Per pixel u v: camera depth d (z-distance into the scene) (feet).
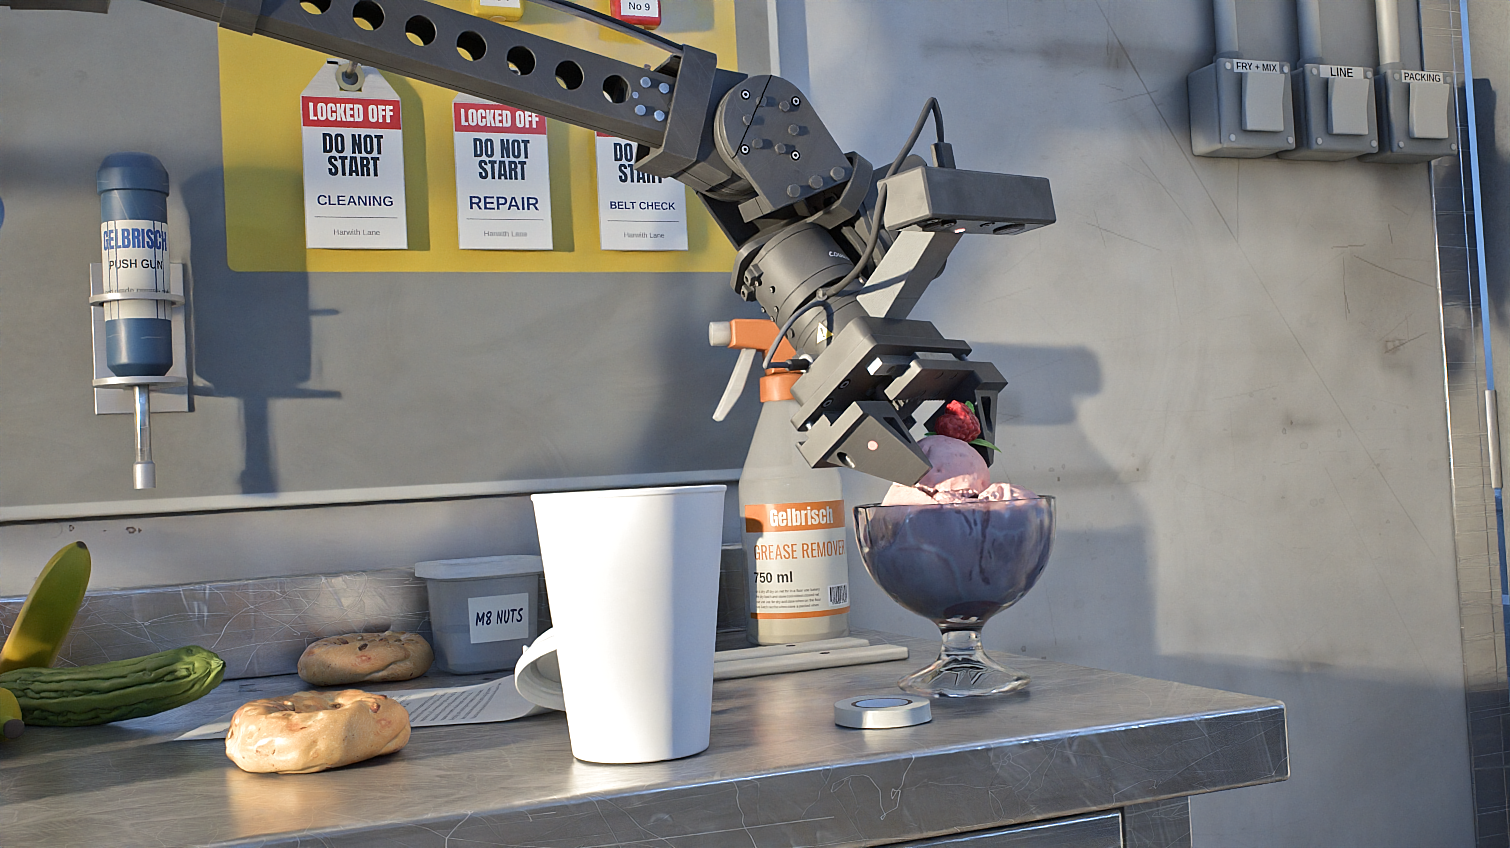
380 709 2.297
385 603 3.587
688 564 2.174
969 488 2.632
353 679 3.204
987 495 2.612
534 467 3.765
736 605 3.917
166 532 3.489
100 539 3.436
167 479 3.447
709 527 2.207
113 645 3.363
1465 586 4.935
